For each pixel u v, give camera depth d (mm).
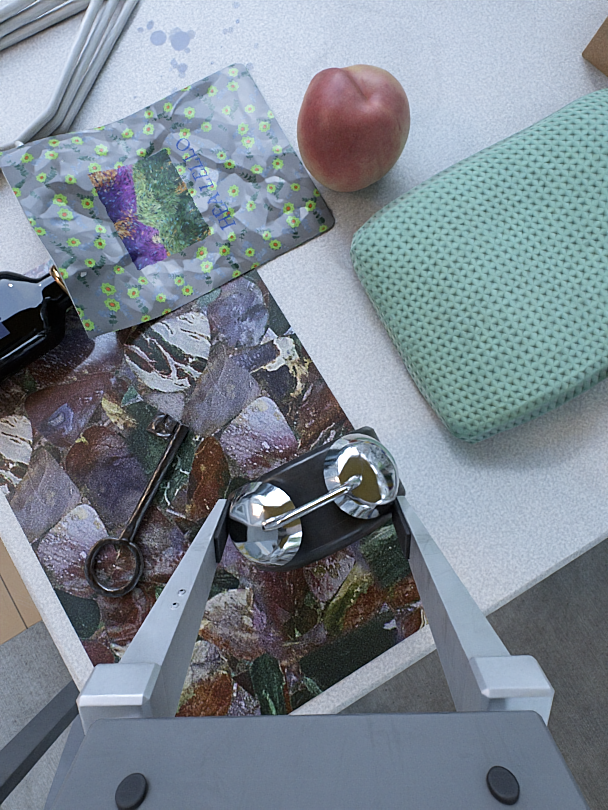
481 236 284
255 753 92
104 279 313
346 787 85
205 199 338
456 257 284
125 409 322
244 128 345
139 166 341
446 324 289
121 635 305
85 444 319
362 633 304
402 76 352
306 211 337
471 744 92
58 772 787
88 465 318
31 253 337
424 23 357
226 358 326
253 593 307
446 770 88
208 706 299
